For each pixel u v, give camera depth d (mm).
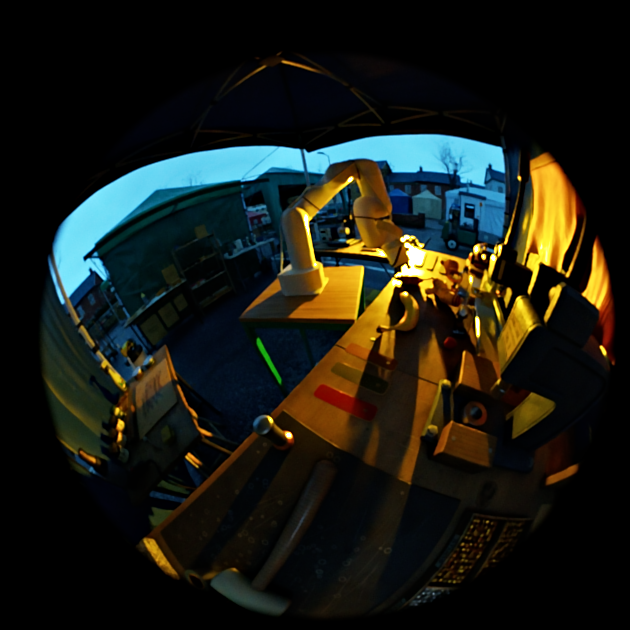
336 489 160
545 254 227
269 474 180
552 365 56
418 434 199
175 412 432
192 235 2150
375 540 97
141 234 1368
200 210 2053
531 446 88
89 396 248
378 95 368
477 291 387
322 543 101
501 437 134
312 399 273
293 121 816
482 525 56
